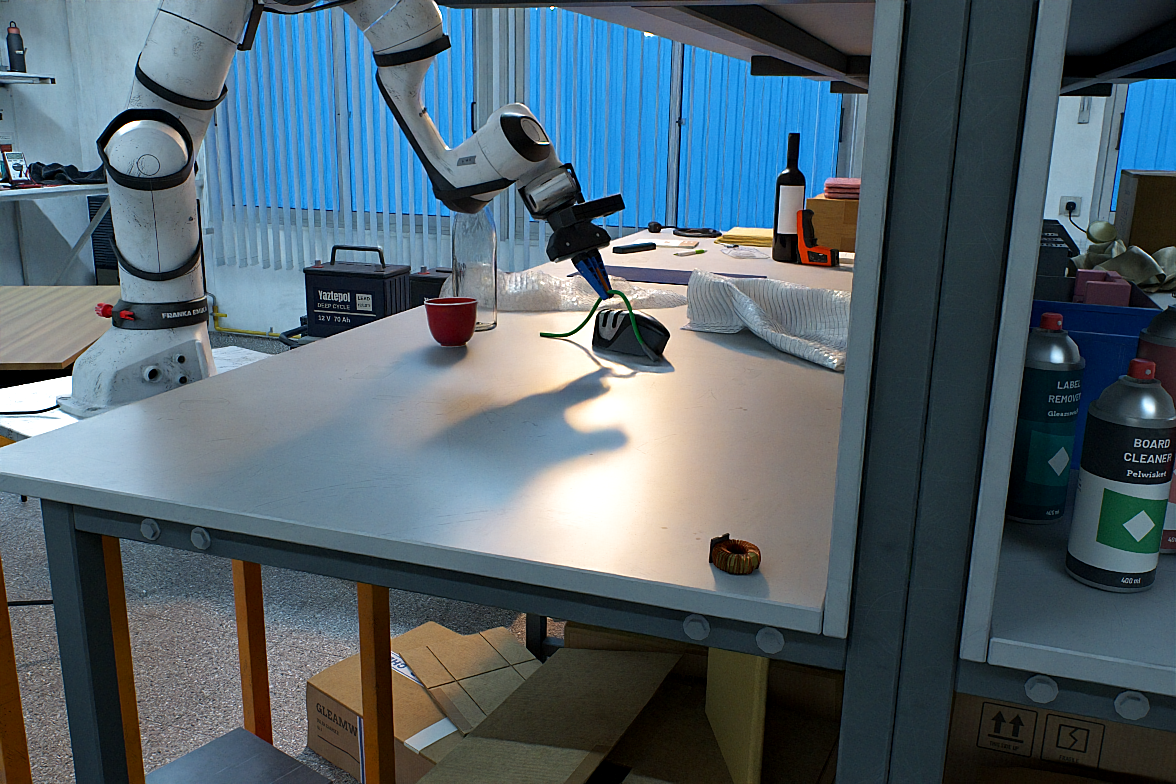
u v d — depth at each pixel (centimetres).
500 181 156.9
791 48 129.0
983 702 128.1
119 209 138.0
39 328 279.1
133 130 132.1
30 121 553.6
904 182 70.2
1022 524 95.8
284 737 228.3
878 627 78.4
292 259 564.9
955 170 69.1
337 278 297.3
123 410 125.9
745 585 82.1
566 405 132.0
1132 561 81.0
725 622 82.7
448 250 536.4
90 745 111.0
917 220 70.5
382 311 295.8
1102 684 74.0
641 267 253.8
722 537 86.3
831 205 285.7
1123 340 106.5
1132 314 123.2
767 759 120.5
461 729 201.7
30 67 550.2
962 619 77.6
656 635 85.1
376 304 295.8
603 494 101.2
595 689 130.0
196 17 136.4
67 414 139.1
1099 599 80.9
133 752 135.1
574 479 105.2
